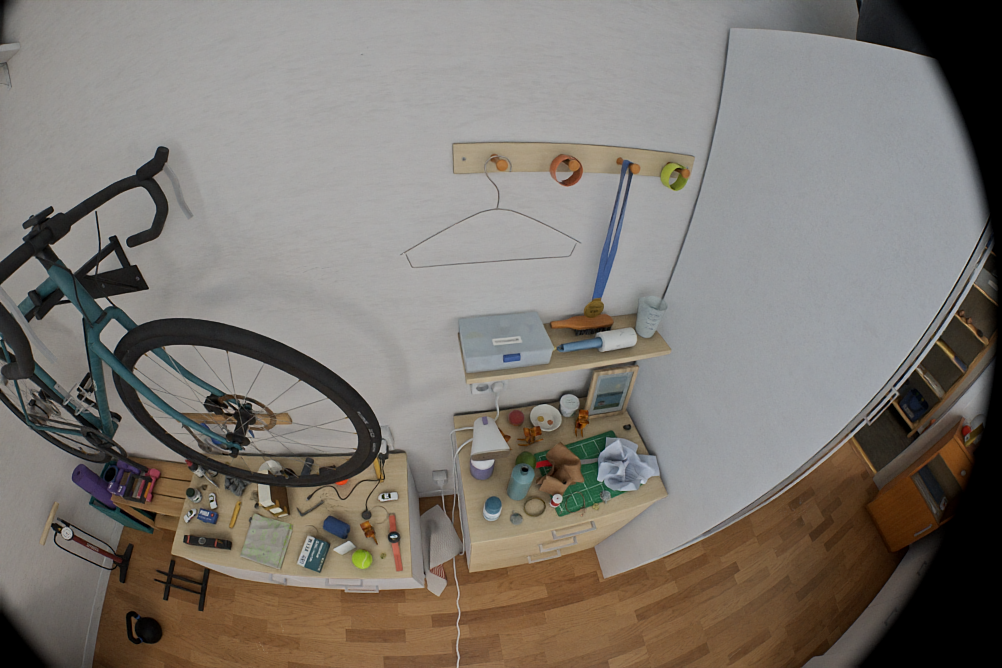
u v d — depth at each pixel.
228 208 0.603
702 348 0.725
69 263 0.579
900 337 0.217
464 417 1.102
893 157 0.187
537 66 0.508
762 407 0.521
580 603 1.110
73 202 0.489
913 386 1.237
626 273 0.830
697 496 0.702
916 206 0.168
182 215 0.589
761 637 0.690
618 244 0.770
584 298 0.868
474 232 0.714
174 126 0.471
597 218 0.720
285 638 0.960
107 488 0.993
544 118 0.572
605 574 1.182
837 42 0.204
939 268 0.143
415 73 0.501
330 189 0.617
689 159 0.620
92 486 0.947
